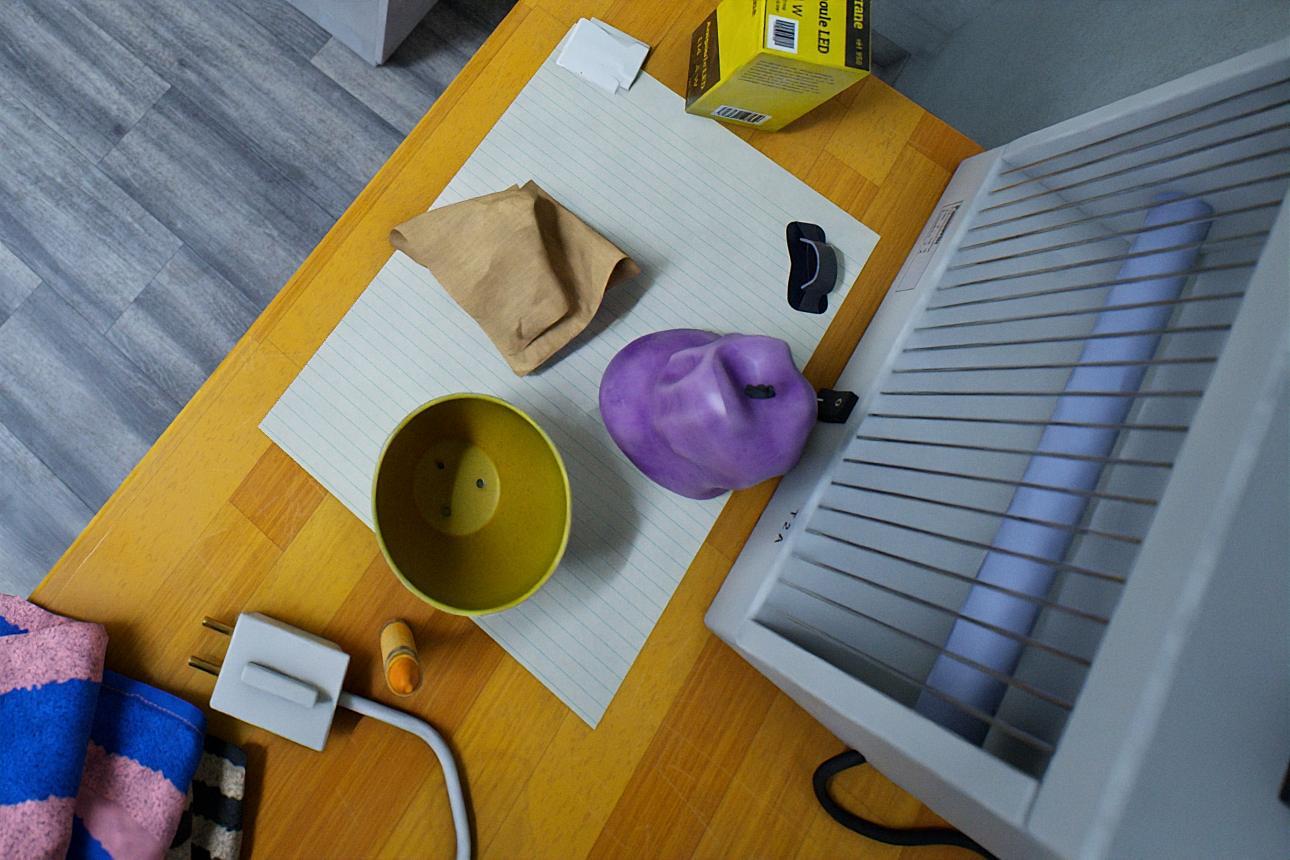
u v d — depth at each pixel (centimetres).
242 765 43.6
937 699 37.4
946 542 45.0
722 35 53.7
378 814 44.0
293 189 146.6
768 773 45.0
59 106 151.0
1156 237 44.7
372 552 48.2
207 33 156.6
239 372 51.4
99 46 155.2
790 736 45.6
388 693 45.9
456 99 57.9
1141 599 26.2
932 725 29.7
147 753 42.4
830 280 52.7
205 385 51.4
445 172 56.1
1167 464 29.0
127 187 146.1
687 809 44.4
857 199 56.1
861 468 46.2
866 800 44.7
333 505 49.0
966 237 50.8
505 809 44.2
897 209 55.9
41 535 127.3
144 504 48.8
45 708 41.7
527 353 50.5
